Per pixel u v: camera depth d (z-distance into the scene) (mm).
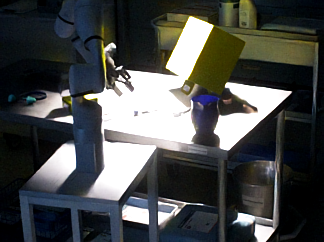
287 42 3806
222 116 2808
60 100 3026
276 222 3219
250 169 3788
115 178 2327
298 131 5111
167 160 4370
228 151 2519
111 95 3065
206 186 4363
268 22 4141
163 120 2785
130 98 3025
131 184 2303
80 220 2717
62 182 2309
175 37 4109
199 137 2623
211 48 2909
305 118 3905
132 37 6256
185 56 3001
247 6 3902
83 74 2266
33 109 2936
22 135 4800
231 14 3965
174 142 2606
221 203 2619
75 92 2277
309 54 3784
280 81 5768
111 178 2327
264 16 4278
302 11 5507
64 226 3224
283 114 3056
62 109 2926
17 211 3425
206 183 4400
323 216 3973
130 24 6225
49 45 4476
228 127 2703
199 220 3056
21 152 4901
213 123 2602
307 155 4091
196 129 2619
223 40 2916
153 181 2570
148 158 2468
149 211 2614
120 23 6170
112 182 2300
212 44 2906
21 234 3260
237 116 2803
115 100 3007
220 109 2878
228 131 2667
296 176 4034
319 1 5423
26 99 2989
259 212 3589
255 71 5839
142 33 6199
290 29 3909
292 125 5217
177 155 4344
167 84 3178
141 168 2397
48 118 2838
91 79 2268
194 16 4045
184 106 2920
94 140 2335
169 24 4101
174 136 2637
